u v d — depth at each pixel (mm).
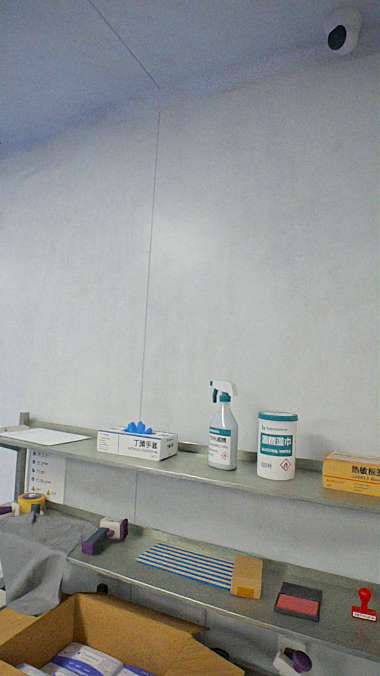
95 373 1573
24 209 1875
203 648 972
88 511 1478
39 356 1723
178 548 1263
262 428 1047
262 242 1317
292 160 1299
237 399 1298
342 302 1182
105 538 1270
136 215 1565
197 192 1450
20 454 1630
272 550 1195
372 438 1106
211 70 1408
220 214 1398
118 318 1550
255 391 1274
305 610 926
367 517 1089
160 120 1564
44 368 1702
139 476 1433
